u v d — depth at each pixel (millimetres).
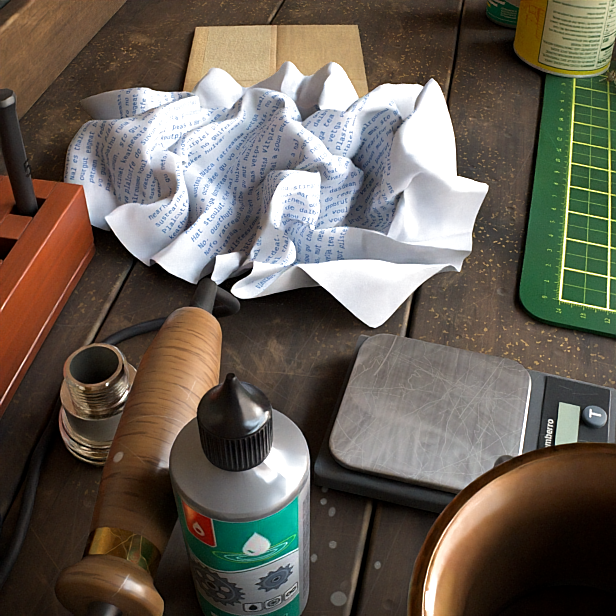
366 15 659
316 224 451
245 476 238
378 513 335
